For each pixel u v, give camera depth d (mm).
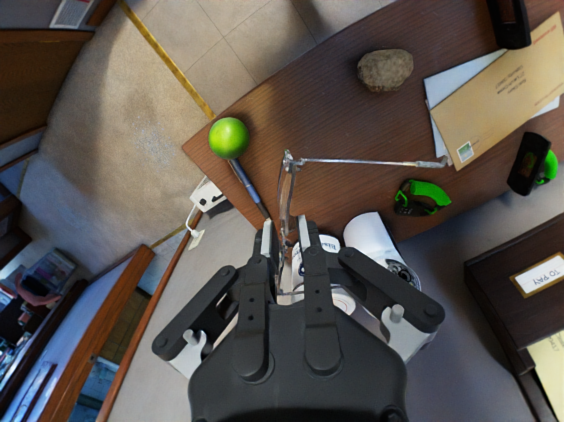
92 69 865
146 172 1238
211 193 911
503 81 184
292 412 53
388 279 89
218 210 1112
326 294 85
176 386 403
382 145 259
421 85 211
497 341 183
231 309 115
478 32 166
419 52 190
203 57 860
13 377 1143
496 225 276
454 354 205
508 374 153
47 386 792
